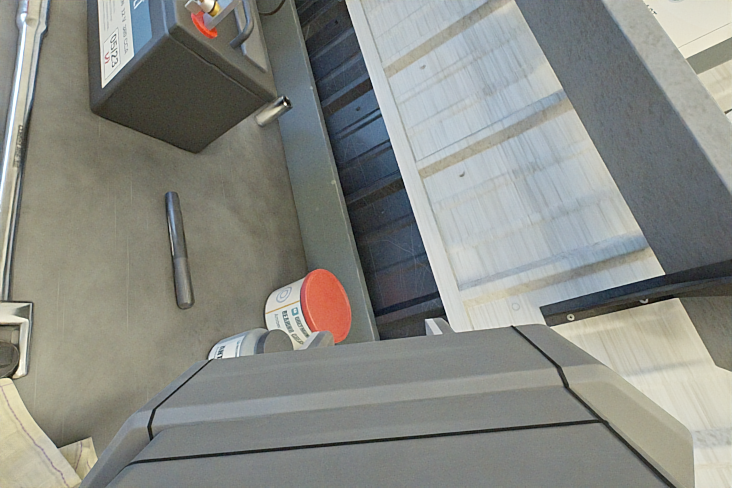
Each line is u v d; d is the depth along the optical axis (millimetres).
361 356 75
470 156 528
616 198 427
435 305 499
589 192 442
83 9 393
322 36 738
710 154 224
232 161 527
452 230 524
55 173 305
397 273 556
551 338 71
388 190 582
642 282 383
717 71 400
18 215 260
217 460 51
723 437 341
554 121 478
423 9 616
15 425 226
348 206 611
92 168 336
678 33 286
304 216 623
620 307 388
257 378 71
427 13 614
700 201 252
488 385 59
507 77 519
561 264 429
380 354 75
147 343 321
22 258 264
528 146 490
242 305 439
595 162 445
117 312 308
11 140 272
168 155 423
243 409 61
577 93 411
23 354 232
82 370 271
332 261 576
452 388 59
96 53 364
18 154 272
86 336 281
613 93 318
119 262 325
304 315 422
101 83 348
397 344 79
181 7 302
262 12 742
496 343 73
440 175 549
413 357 71
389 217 582
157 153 410
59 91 335
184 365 344
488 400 57
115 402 282
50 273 276
